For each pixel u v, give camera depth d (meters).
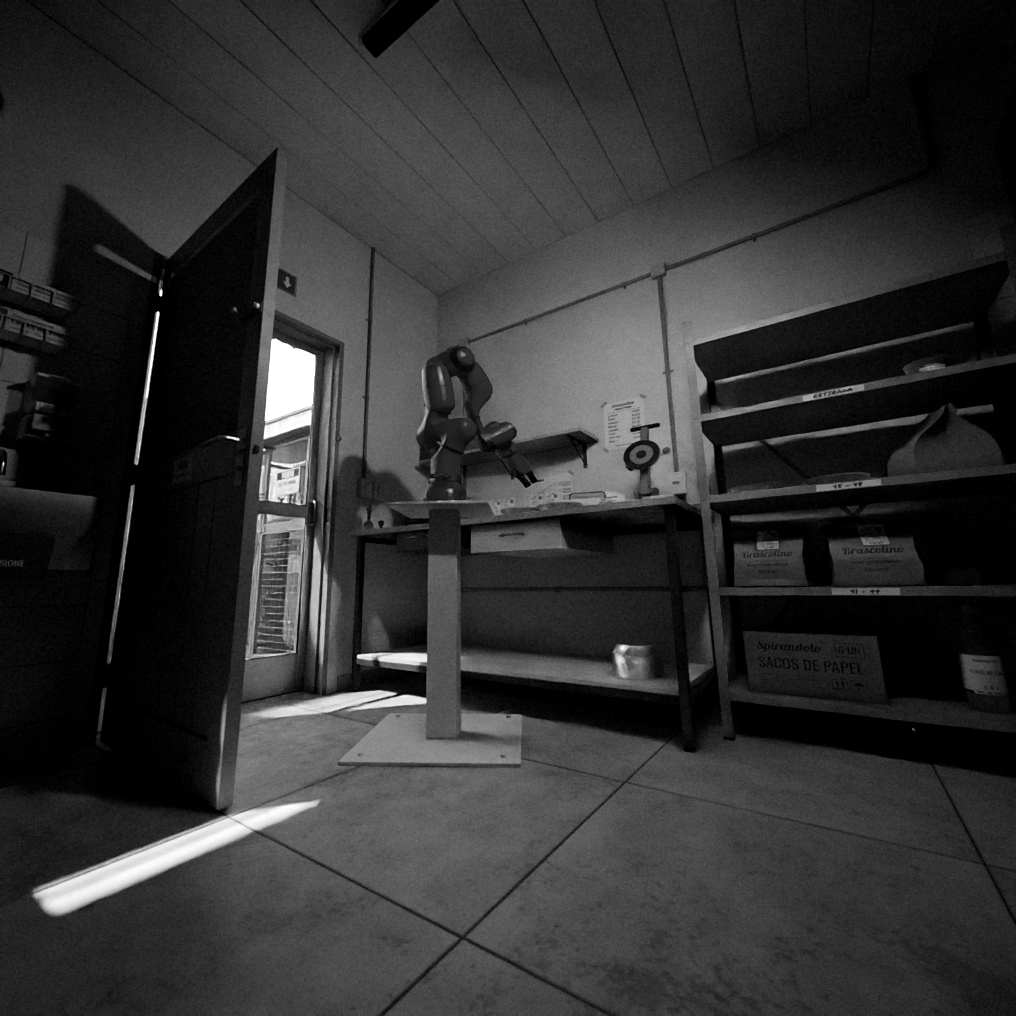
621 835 0.965
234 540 1.208
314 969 0.635
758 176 2.223
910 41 1.805
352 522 2.515
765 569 1.620
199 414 1.508
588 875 0.834
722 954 0.654
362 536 2.443
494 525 1.964
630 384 2.428
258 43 1.788
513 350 2.897
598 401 2.517
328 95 1.980
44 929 0.715
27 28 1.645
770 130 2.154
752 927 0.704
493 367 2.967
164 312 1.821
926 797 1.119
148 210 1.889
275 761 1.395
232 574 1.188
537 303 2.848
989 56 1.802
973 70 1.823
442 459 1.729
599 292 2.589
